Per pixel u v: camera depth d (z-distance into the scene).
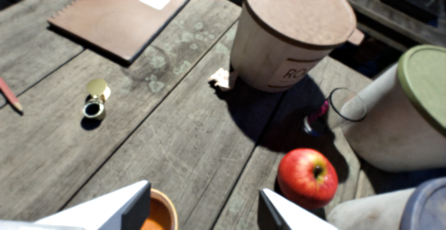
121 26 0.338
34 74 0.286
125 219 0.078
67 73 0.296
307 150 0.244
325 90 0.366
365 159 0.309
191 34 0.375
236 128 0.301
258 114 0.319
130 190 0.094
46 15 0.338
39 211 0.216
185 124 0.290
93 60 0.313
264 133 0.307
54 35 0.323
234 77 0.314
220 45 0.374
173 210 0.190
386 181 0.302
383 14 0.839
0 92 0.267
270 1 0.259
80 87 0.289
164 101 0.301
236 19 0.421
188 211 0.239
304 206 0.230
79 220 0.065
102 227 0.064
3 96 0.265
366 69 1.241
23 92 0.277
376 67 1.643
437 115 0.214
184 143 0.277
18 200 0.217
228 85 0.311
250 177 0.270
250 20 0.260
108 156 0.255
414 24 0.843
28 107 0.264
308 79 0.372
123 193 0.090
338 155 0.308
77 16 0.332
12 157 0.235
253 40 0.271
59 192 0.227
